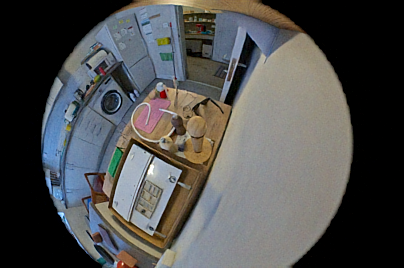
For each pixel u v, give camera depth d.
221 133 0.514
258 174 0.088
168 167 0.412
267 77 0.126
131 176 0.381
